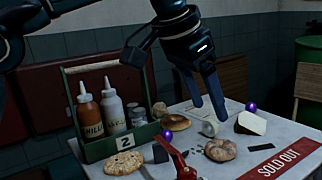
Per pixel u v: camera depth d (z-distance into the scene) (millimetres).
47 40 1146
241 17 1967
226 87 1901
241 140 739
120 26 1362
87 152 647
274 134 764
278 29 2328
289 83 2397
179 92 1712
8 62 235
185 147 718
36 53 1130
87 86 1270
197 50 326
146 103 787
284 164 614
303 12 2097
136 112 730
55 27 1155
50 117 1185
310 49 1407
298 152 659
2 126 1073
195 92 440
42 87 1132
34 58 1129
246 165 624
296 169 600
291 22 2208
